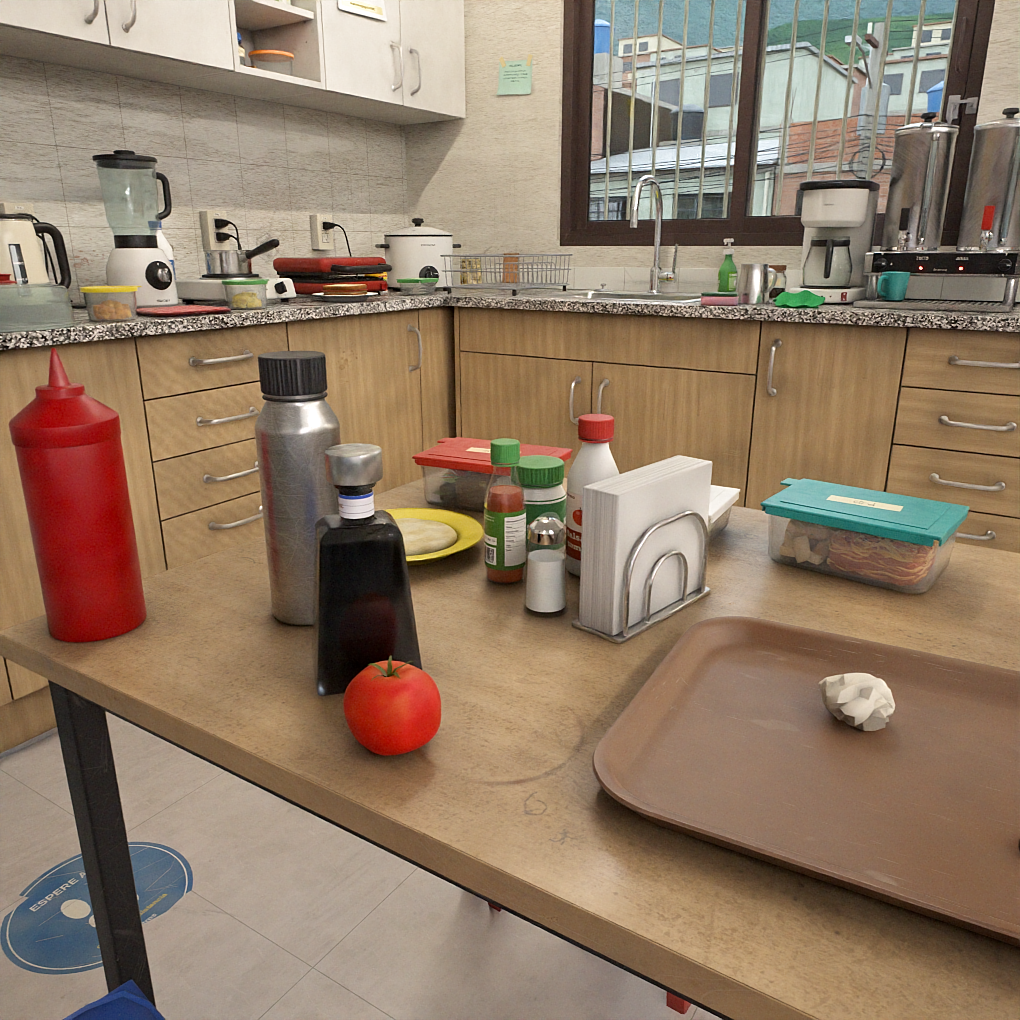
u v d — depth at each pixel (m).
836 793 0.496
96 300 2.318
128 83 2.292
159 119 2.385
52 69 2.121
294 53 2.490
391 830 0.482
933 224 2.142
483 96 3.018
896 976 0.376
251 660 0.664
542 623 0.727
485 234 3.163
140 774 1.736
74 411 0.650
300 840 1.542
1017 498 1.949
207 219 2.527
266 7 2.299
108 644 0.691
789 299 2.147
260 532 2.215
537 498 0.852
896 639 0.696
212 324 1.934
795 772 0.516
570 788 0.507
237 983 1.244
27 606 1.718
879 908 0.415
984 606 0.759
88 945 1.312
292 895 1.412
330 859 1.494
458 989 1.233
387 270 2.624
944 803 0.487
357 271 2.513
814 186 2.169
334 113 2.928
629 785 0.503
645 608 0.723
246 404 2.105
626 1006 1.205
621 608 0.694
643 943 0.398
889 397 2.044
